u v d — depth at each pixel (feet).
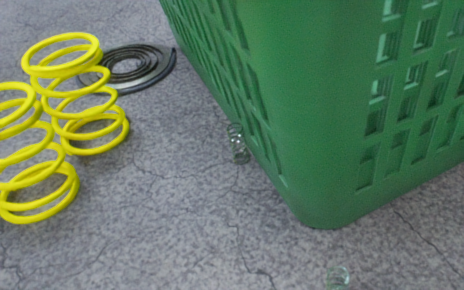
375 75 0.753
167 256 1.016
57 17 1.963
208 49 1.134
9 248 1.039
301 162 0.867
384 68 0.755
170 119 1.400
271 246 1.032
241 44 0.799
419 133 0.972
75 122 1.357
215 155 1.270
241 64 0.918
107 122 1.393
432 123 1.001
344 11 0.621
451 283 0.953
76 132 1.358
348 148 0.851
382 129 0.882
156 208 1.125
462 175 1.195
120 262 1.006
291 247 1.029
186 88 1.529
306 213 1.019
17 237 1.063
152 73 1.569
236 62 0.909
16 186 1.020
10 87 1.054
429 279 0.961
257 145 1.116
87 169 1.235
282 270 0.984
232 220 1.092
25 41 1.801
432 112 0.945
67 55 1.711
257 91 0.874
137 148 1.298
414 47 0.806
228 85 1.124
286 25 0.622
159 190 1.171
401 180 1.073
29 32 1.860
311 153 0.836
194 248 1.031
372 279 0.964
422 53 0.789
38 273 0.987
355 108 0.781
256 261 1.002
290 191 0.998
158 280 0.970
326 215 1.005
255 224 1.081
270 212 1.109
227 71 1.031
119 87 1.505
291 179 0.945
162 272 0.985
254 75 0.855
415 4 0.696
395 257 1.005
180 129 1.361
